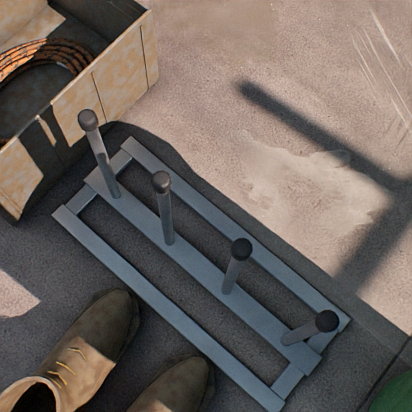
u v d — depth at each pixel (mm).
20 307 924
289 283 932
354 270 954
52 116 827
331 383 892
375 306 934
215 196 994
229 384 889
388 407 778
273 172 1010
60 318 919
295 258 959
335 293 940
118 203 963
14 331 911
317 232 975
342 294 940
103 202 987
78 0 1017
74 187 995
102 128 999
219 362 889
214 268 929
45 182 952
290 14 1125
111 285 939
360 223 981
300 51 1096
